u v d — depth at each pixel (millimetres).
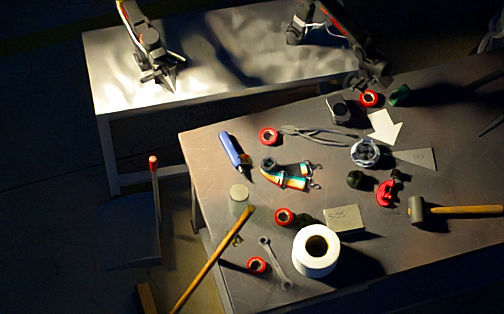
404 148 4853
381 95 4929
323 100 4916
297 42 4991
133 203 5651
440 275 5392
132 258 5561
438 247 4717
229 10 5060
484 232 4742
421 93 4936
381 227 4740
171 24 5032
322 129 4860
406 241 4723
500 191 4801
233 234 4469
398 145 4857
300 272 4665
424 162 4831
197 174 4796
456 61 4988
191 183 5201
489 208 4749
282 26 5041
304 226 4700
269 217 4743
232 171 4804
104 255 5563
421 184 4803
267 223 4734
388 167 4824
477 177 4819
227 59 4984
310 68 4979
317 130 4862
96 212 5634
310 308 5328
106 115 4912
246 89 4946
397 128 4880
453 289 5372
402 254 4705
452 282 5383
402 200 4779
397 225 4744
